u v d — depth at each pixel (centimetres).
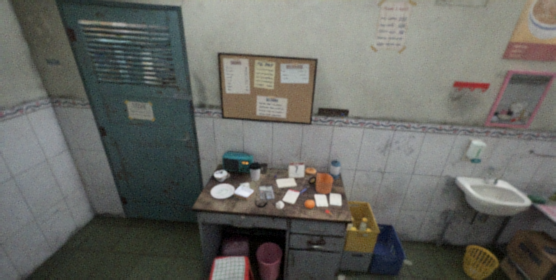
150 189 234.6
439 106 183.2
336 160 202.9
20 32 174.5
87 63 183.4
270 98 185.9
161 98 193.7
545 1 151.2
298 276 190.4
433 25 160.0
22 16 171.3
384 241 239.4
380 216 232.4
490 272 217.5
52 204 206.5
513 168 202.6
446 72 172.3
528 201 182.6
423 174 209.7
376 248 232.6
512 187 198.5
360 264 206.4
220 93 185.7
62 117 204.0
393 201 223.8
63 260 205.6
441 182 212.3
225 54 173.1
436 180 211.6
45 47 179.7
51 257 207.6
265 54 173.6
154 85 190.3
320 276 189.0
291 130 198.3
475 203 188.6
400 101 183.1
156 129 204.7
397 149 200.6
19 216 182.5
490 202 179.3
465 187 195.4
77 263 203.7
